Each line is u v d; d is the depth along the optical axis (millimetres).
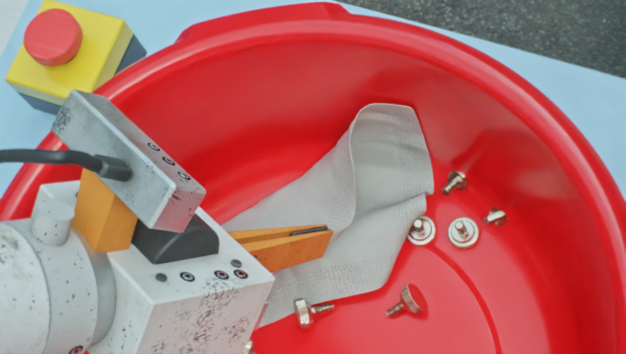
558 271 753
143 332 600
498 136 714
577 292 721
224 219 835
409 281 792
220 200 837
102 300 603
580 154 655
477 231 787
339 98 771
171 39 895
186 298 608
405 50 701
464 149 764
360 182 822
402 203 783
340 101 774
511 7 1764
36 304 568
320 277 788
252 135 806
